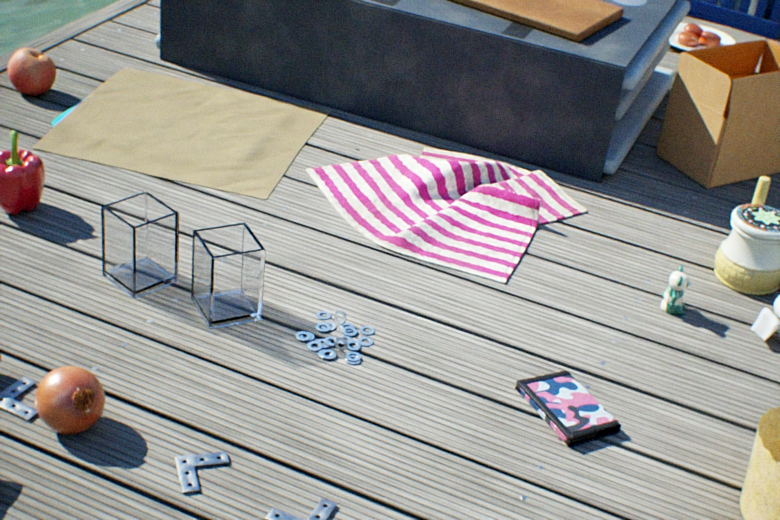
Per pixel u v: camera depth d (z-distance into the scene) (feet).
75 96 7.326
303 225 6.357
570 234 6.543
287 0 7.316
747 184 7.251
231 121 7.203
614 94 6.774
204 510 4.544
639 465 5.013
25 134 6.894
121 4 8.606
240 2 7.451
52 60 7.251
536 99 6.973
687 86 7.101
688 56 7.043
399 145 7.213
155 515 4.500
